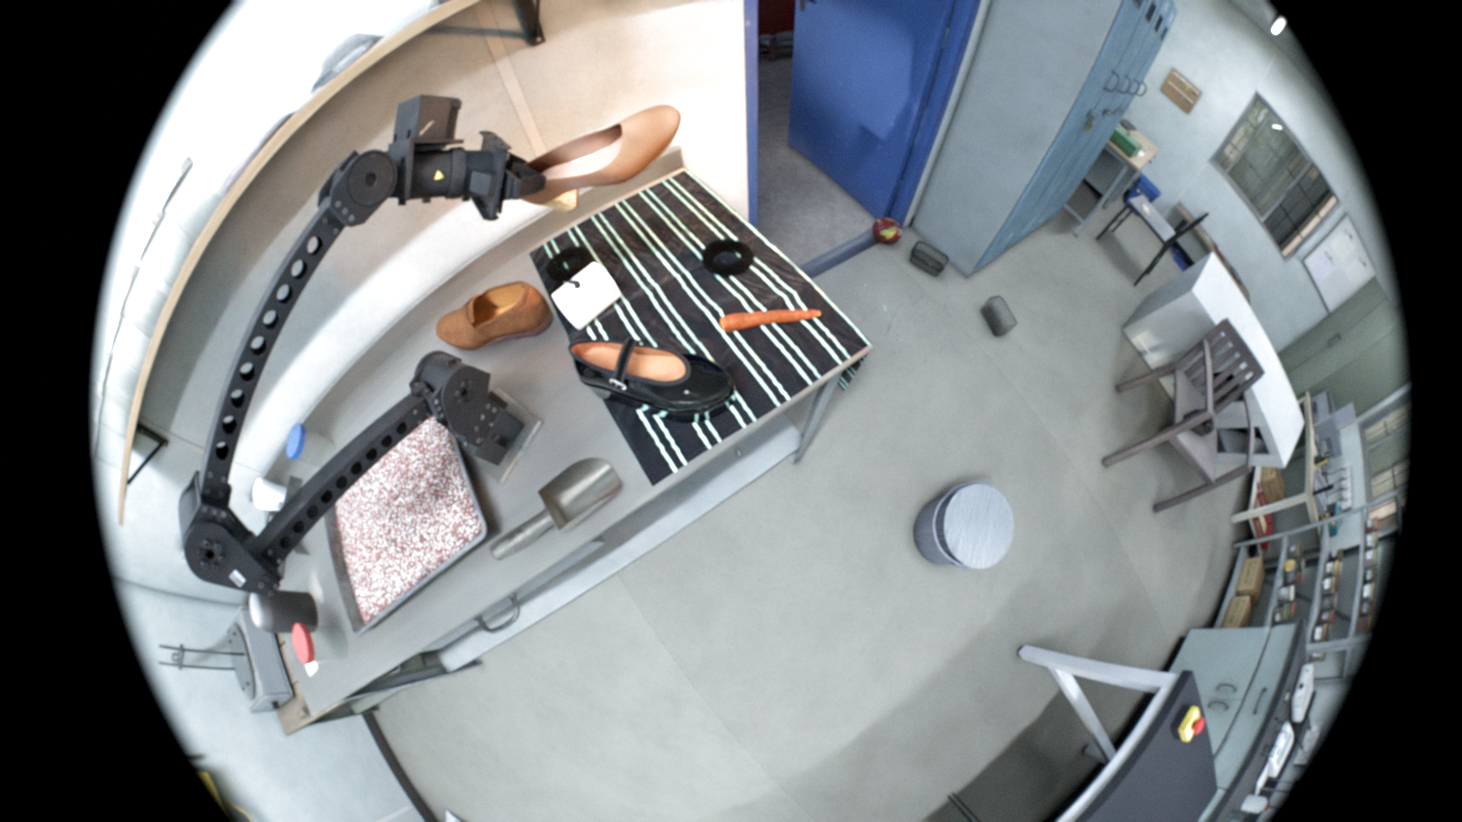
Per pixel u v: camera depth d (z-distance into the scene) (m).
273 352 0.383
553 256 0.687
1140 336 1.494
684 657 1.142
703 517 1.321
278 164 0.196
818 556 1.267
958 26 0.780
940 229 1.664
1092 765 0.798
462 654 0.934
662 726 1.043
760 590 1.228
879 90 1.265
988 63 0.868
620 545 1.097
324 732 0.543
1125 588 1.122
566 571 1.063
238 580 0.111
